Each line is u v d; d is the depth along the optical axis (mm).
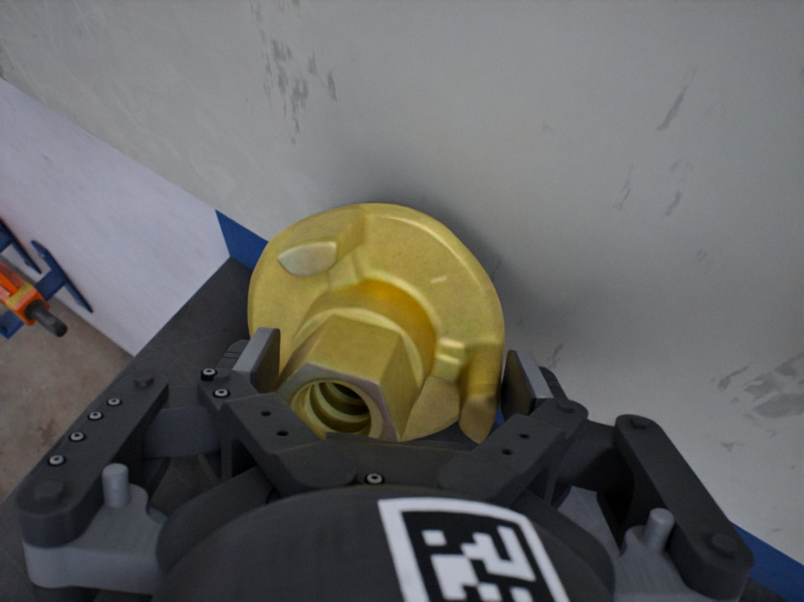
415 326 207
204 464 157
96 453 119
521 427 138
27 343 1334
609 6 129
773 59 116
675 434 240
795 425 194
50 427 1243
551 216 190
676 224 163
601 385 245
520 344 258
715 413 215
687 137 142
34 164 658
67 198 680
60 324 975
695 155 144
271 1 188
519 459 125
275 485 116
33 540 101
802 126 123
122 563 105
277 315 232
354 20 175
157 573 105
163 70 257
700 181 149
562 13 137
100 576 106
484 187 198
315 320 202
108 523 111
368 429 186
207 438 155
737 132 133
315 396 199
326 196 258
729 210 150
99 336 1354
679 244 168
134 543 107
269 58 210
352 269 212
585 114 154
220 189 314
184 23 223
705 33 121
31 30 302
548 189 182
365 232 211
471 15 151
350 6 171
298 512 75
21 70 351
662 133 145
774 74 118
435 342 222
